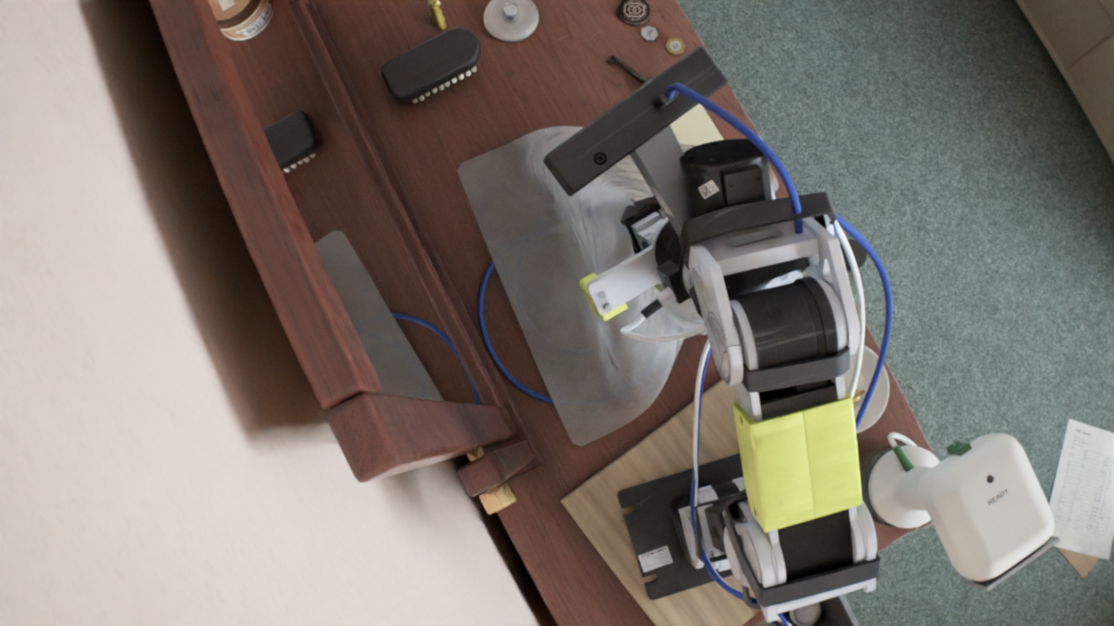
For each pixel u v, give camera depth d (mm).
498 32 1047
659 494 944
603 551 944
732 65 1958
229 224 505
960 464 704
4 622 142
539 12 1059
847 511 534
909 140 1933
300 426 444
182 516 253
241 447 339
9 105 255
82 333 244
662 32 1055
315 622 315
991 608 1768
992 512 687
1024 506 688
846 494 527
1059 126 1943
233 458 324
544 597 953
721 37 1968
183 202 426
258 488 334
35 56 296
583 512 950
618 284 650
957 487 693
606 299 652
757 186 524
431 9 1027
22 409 189
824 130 1935
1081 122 1945
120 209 327
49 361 215
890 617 1769
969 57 1967
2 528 158
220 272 436
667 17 1058
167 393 290
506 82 1044
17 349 200
